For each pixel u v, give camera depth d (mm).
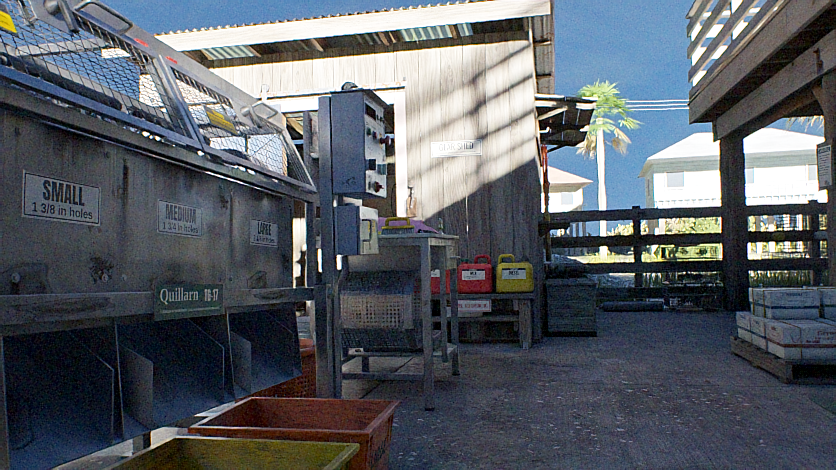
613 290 7816
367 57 5496
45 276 1182
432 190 5361
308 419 2213
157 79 1660
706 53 6732
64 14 1256
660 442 2502
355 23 5196
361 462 1825
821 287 4132
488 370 4067
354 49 5521
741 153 7280
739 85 5876
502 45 5262
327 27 5244
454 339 3935
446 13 5044
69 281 1240
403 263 3644
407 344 3256
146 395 1425
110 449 2601
